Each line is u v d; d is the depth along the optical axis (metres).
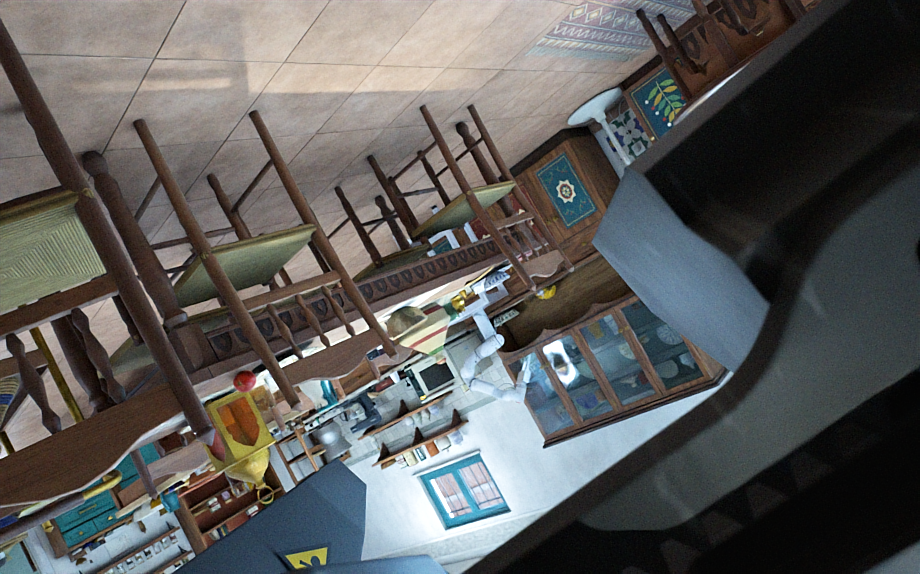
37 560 6.033
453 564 6.852
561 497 5.820
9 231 1.098
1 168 1.679
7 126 1.542
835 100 0.052
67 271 1.364
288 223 3.296
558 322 5.333
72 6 1.309
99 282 1.107
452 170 2.739
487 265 2.760
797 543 0.053
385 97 2.484
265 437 2.130
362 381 6.087
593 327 4.896
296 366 1.765
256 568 0.116
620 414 4.864
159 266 1.791
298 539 0.127
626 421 5.221
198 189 2.392
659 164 0.054
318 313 2.118
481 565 0.054
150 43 1.529
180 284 1.881
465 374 4.676
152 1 1.408
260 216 2.993
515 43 2.646
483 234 5.005
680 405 4.910
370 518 7.567
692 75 2.905
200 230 1.778
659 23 3.353
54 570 6.040
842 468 0.051
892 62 0.051
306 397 3.029
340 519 0.138
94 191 2.025
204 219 2.685
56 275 1.356
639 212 0.070
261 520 0.123
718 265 0.056
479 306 4.559
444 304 3.416
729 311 0.070
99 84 1.571
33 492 0.971
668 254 0.074
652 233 0.072
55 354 3.330
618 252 0.102
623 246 0.094
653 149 0.058
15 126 1.557
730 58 2.693
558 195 4.542
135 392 2.032
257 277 2.183
